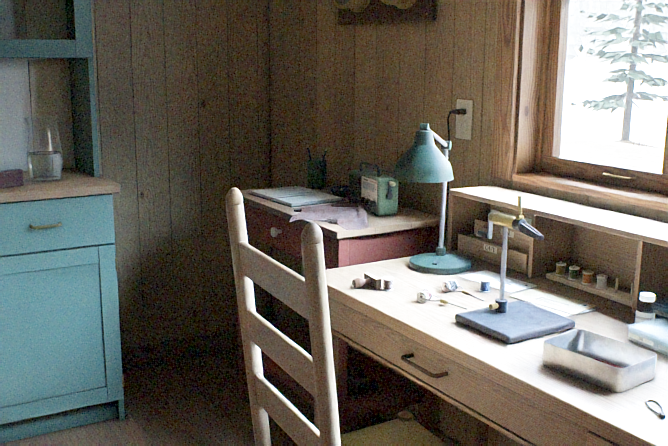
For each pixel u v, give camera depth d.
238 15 3.228
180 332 3.360
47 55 2.565
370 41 2.671
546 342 1.367
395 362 1.656
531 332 1.477
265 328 1.482
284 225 2.503
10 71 2.789
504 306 1.577
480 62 2.212
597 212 1.819
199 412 2.872
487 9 2.164
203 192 3.295
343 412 2.343
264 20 3.291
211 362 3.339
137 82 3.066
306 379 1.338
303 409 2.903
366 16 2.639
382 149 2.677
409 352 1.608
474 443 2.273
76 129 2.896
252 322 1.546
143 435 2.694
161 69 3.105
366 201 2.414
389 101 2.612
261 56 3.314
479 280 1.866
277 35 3.249
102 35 2.964
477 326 1.521
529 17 2.059
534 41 2.083
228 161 3.327
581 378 1.298
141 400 2.966
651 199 1.766
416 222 2.331
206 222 3.328
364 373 2.635
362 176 2.455
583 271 1.804
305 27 3.042
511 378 1.319
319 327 1.240
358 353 2.865
